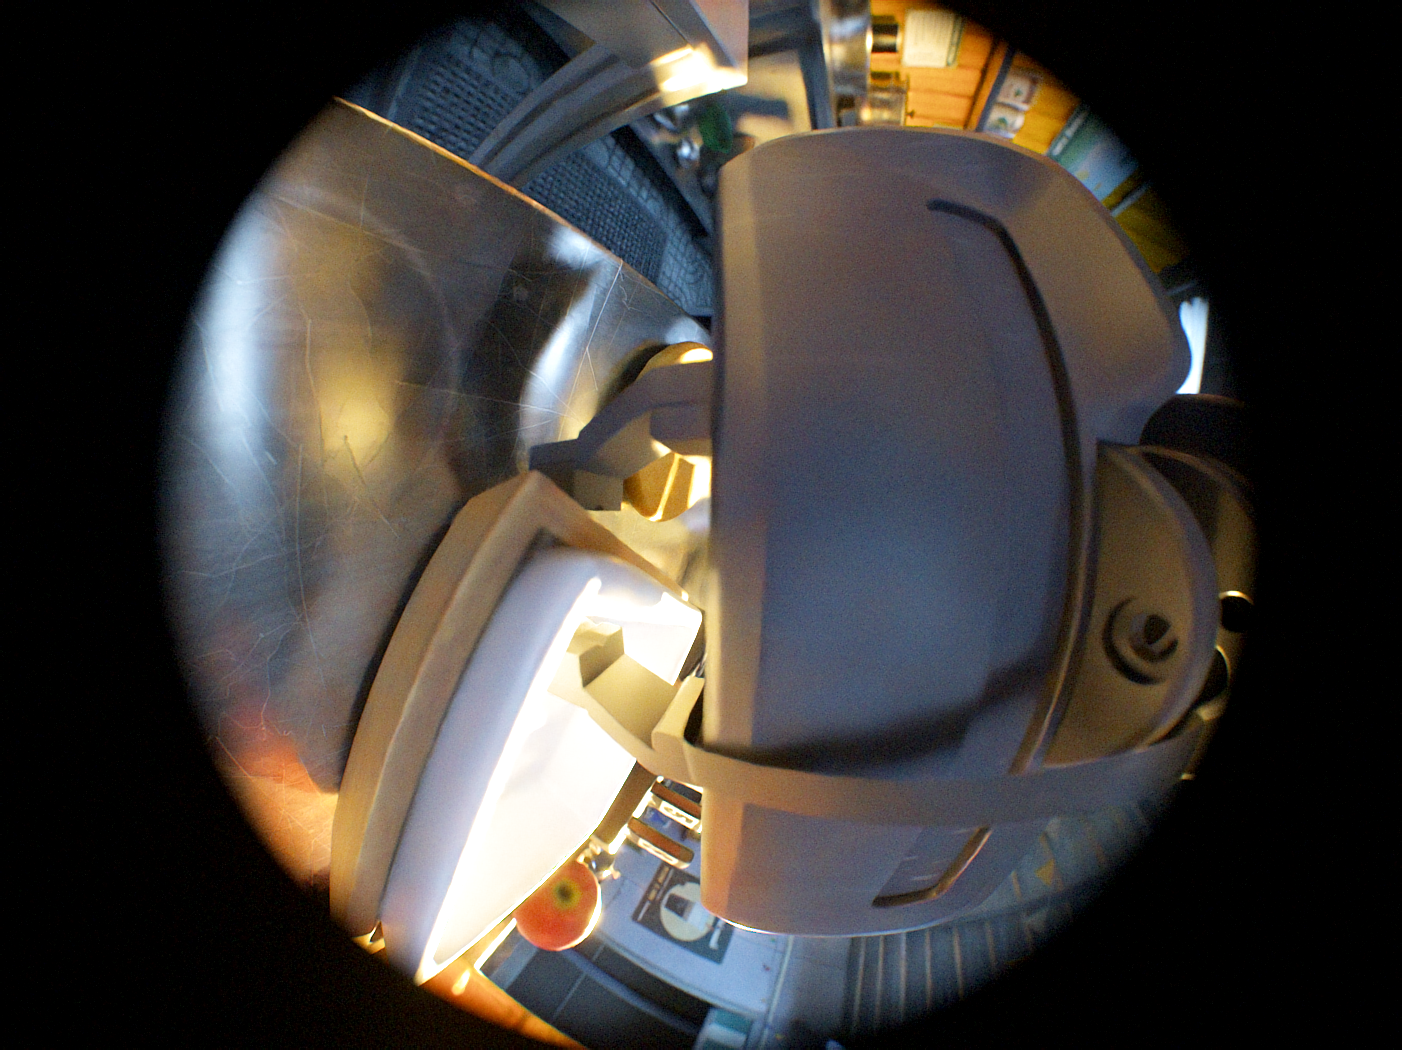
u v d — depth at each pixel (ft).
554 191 1.647
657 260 3.460
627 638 0.307
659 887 3.323
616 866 3.629
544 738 0.217
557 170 1.513
